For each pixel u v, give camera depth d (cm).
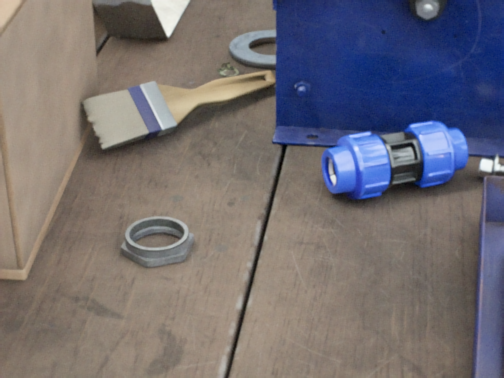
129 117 101.3
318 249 87.4
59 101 92.6
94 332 78.2
